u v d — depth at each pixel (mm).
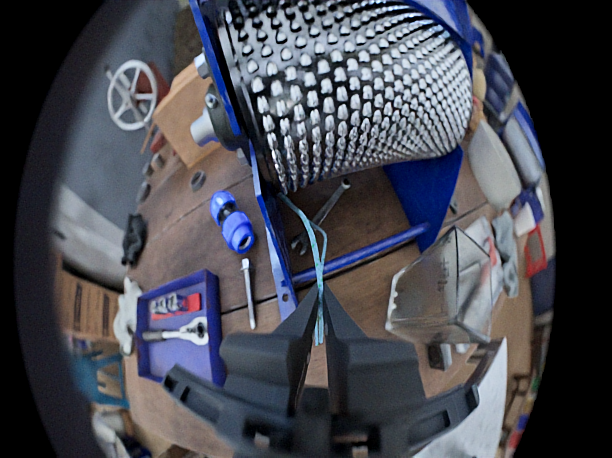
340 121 78
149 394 260
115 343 1347
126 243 360
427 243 195
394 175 245
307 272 206
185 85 230
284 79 59
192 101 272
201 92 265
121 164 814
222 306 276
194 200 371
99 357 1583
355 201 273
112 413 826
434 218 166
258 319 257
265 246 288
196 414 51
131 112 821
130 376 287
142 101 363
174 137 321
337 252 257
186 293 301
